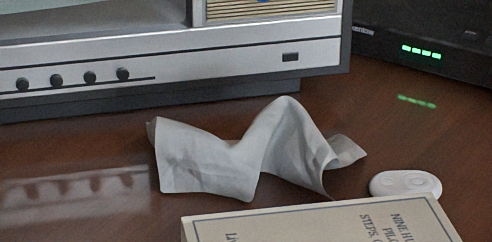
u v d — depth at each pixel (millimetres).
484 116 1111
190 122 1097
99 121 1097
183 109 1119
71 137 1070
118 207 970
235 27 1064
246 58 1082
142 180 1007
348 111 1118
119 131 1081
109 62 1051
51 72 1042
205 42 1064
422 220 905
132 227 944
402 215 911
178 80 1076
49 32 1028
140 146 1057
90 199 980
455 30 1175
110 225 947
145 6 1048
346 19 1092
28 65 1032
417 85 1166
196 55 1068
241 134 1078
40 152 1046
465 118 1108
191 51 1064
